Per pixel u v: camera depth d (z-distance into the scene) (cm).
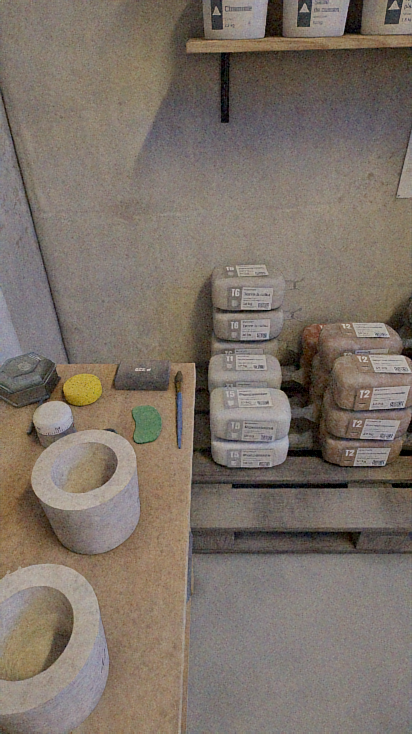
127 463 59.6
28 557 61.6
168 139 147.4
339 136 146.1
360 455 150.5
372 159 150.1
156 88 138.9
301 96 139.6
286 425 143.3
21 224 154.4
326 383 157.6
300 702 115.2
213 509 143.8
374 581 139.1
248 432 144.2
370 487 151.6
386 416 140.9
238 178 154.5
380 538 140.7
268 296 158.1
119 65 135.4
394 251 169.3
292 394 186.1
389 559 144.5
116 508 57.3
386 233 165.2
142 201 159.4
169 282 178.2
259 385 156.9
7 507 68.0
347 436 145.5
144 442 77.3
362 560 144.5
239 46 109.0
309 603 134.4
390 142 146.9
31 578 47.6
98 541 59.4
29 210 161.5
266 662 122.4
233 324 165.0
